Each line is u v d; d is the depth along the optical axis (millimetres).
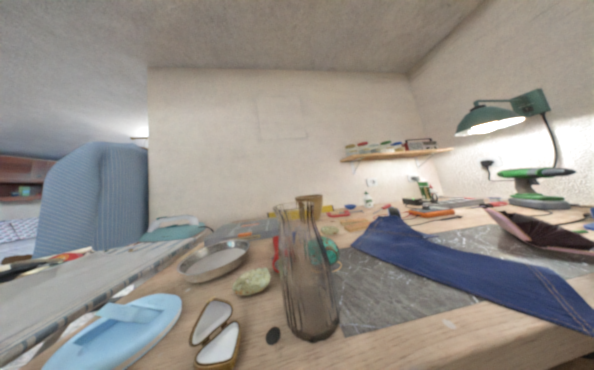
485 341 131
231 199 769
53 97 993
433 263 241
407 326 150
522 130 605
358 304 181
